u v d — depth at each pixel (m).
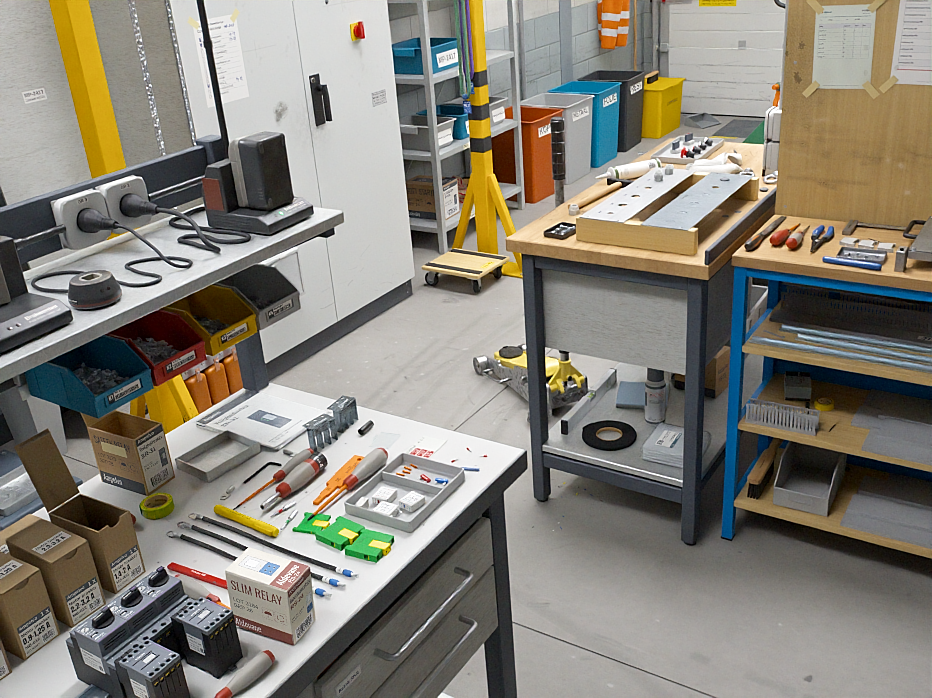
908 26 2.410
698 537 2.894
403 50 5.017
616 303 2.723
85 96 2.889
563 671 2.440
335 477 1.652
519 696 2.375
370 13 4.145
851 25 2.480
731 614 2.584
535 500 3.130
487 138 4.797
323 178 4.076
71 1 2.785
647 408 3.058
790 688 2.336
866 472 2.894
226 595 1.397
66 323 1.310
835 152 2.626
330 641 1.303
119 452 1.638
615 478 2.911
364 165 4.289
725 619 2.568
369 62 4.195
